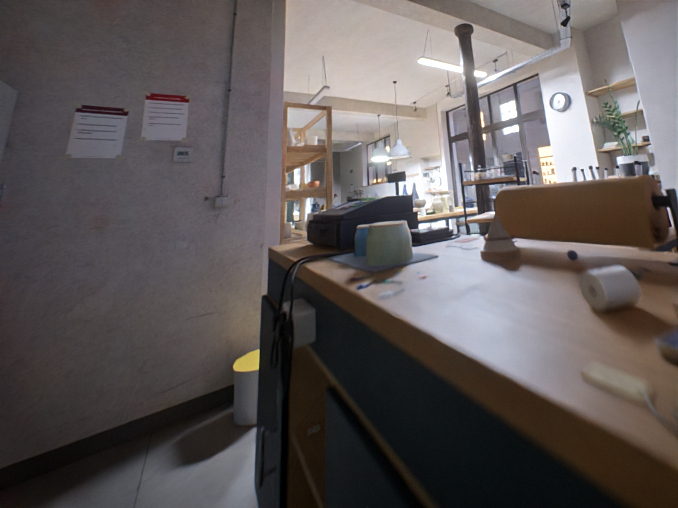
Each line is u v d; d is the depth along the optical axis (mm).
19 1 1656
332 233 1096
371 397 485
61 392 1445
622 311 392
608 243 652
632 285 401
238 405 1600
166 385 1645
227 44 2200
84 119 1695
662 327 342
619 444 204
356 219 1120
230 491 1209
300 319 719
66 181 1605
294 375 901
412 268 717
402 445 407
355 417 515
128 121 1799
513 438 270
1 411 1343
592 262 640
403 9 3327
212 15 2186
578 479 223
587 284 415
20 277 1452
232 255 1938
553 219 758
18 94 1579
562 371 277
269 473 863
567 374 272
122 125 1780
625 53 4286
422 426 375
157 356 1651
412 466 386
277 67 2366
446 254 847
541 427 249
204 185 1937
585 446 221
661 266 572
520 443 264
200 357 1747
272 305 1128
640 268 540
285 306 801
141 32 1930
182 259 1798
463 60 3657
